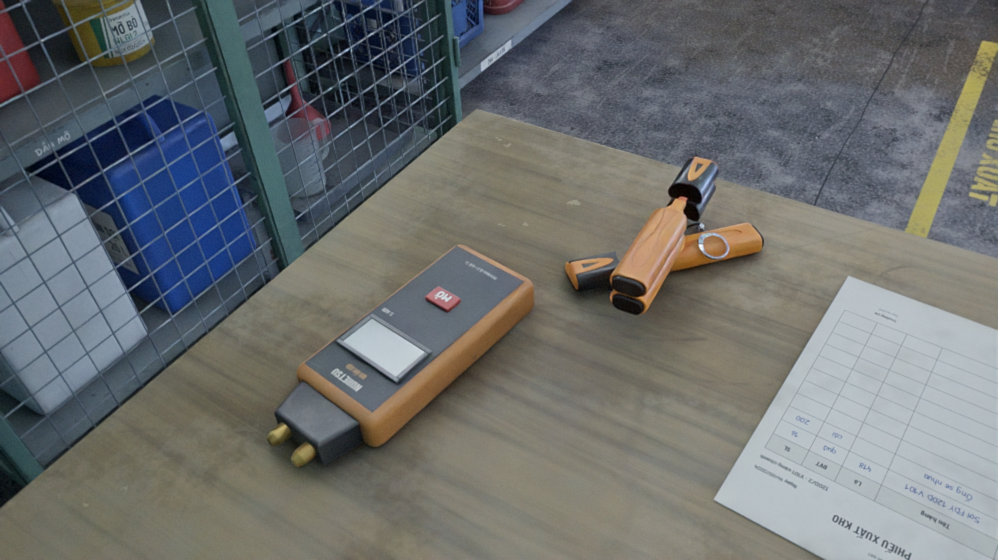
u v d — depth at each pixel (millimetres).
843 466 431
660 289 542
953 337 495
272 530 423
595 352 503
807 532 404
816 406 462
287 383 498
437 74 1853
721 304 528
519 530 415
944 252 554
